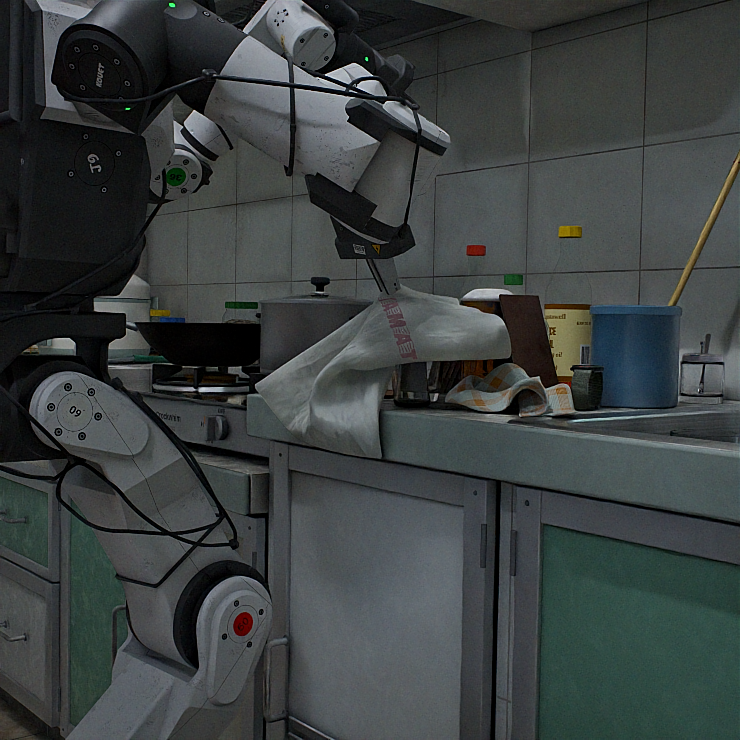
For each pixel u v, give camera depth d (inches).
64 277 44.57
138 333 95.93
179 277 114.95
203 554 51.82
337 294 92.76
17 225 42.68
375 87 48.56
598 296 70.29
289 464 59.35
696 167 64.27
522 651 45.65
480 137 78.64
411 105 41.13
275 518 60.52
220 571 51.89
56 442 44.19
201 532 51.68
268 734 62.87
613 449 40.52
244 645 51.49
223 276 107.75
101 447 46.23
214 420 68.04
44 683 88.76
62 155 42.91
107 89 39.01
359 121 40.09
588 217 70.83
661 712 40.38
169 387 81.01
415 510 51.34
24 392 44.94
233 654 51.07
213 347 79.74
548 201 73.55
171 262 116.30
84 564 81.95
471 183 79.47
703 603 38.85
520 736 45.84
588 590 43.05
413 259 84.78
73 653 83.92
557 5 67.91
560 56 72.47
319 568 57.65
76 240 44.21
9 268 43.30
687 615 39.40
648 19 66.79
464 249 80.18
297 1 57.67
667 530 39.76
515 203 75.99
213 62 39.37
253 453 65.74
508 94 76.34
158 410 75.47
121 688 52.46
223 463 66.02
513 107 75.98
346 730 56.00
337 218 41.74
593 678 42.93
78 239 44.25
